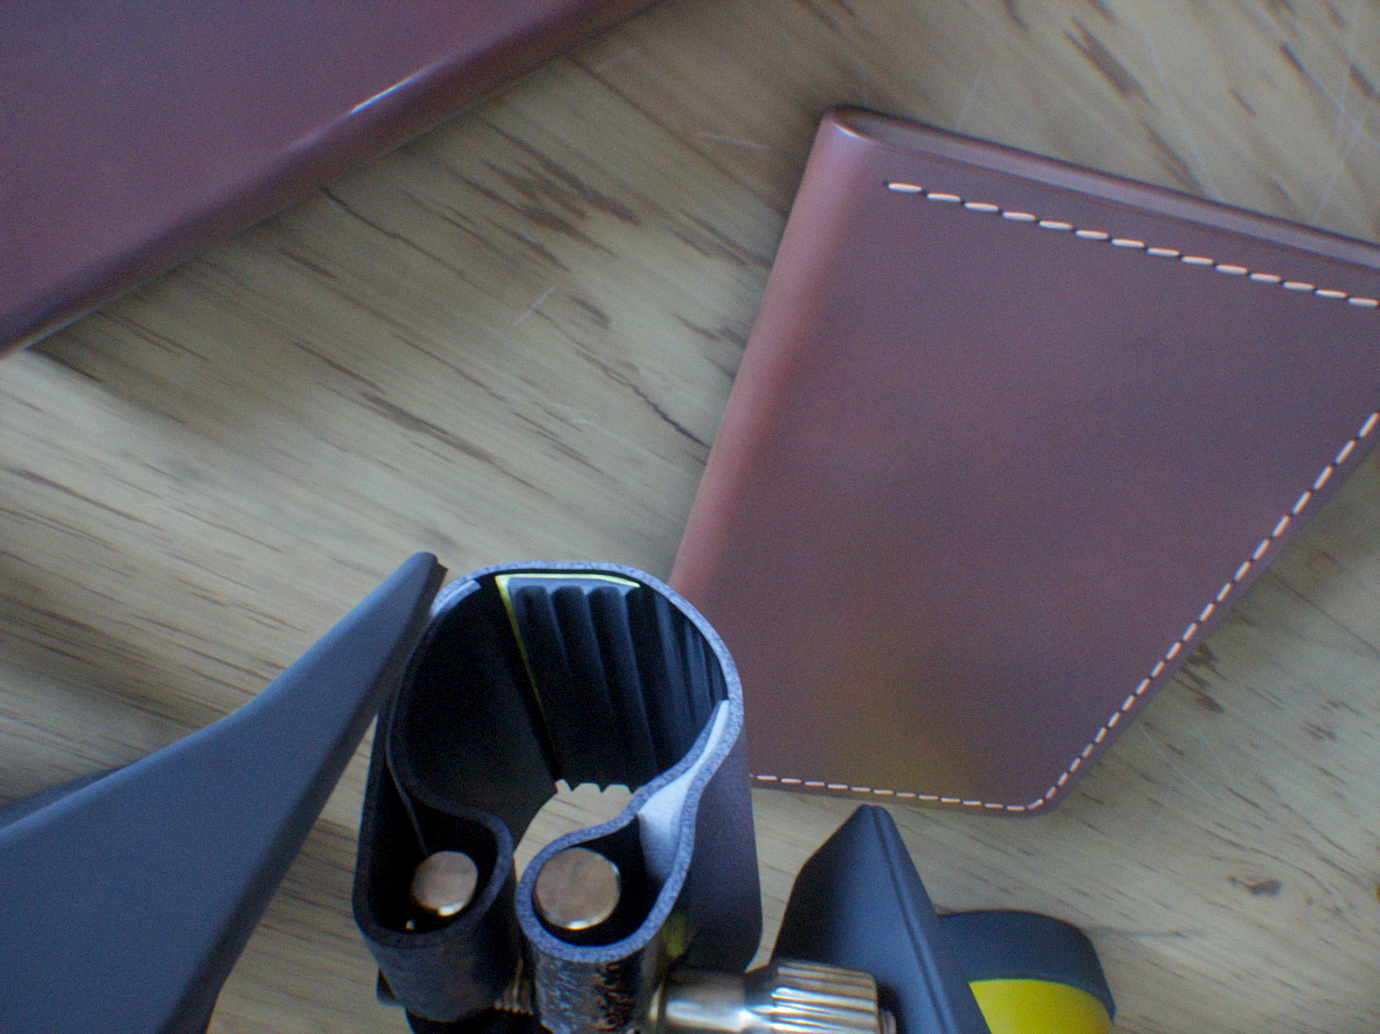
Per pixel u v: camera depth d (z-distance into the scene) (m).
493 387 0.119
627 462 0.127
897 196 0.094
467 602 0.091
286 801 0.053
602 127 0.098
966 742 0.152
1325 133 0.101
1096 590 0.130
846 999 0.073
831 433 0.112
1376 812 0.189
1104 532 0.123
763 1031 0.072
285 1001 0.229
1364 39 0.095
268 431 0.122
